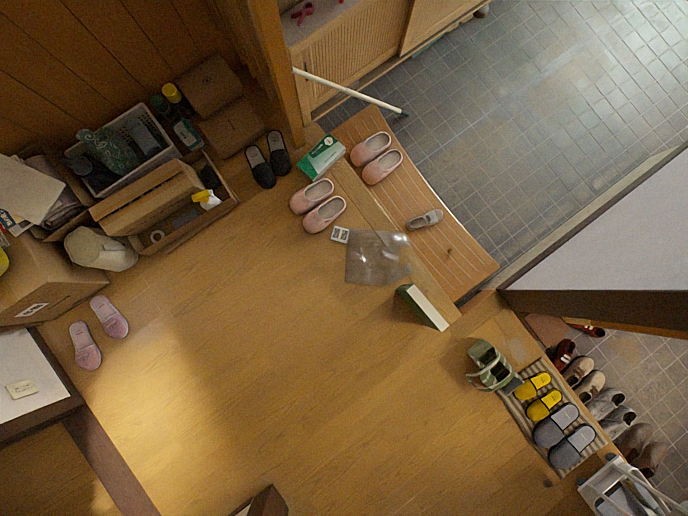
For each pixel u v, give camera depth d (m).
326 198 1.822
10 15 1.063
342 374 1.740
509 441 1.735
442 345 1.769
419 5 1.563
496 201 2.129
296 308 1.763
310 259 1.789
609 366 2.056
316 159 1.772
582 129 2.191
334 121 2.144
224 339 1.738
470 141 2.160
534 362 1.776
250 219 1.799
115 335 1.687
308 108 1.701
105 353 1.713
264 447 1.695
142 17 1.318
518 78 2.210
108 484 1.652
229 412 1.706
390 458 1.709
